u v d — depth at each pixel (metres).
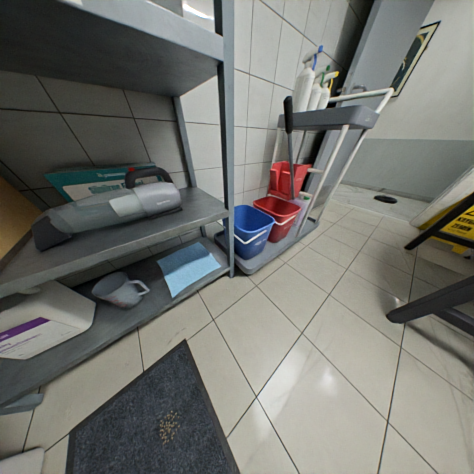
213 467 0.351
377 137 2.116
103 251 0.307
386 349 0.562
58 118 0.378
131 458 0.359
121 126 0.461
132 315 0.533
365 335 0.602
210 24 0.458
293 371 0.505
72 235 0.352
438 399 0.451
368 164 2.320
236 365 0.517
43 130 0.374
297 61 0.721
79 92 0.377
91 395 0.450
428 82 1.612
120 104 0.433
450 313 0.479
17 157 0.371
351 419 0.418
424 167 1.882
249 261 0.787
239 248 0.751
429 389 0.470
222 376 0.492
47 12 0.156
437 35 1.460
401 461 0.361
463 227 1.019
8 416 0.411
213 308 0.690
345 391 0.466
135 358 0.529
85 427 0.396
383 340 0.587
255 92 0.674
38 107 0.351
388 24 0.741
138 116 0.473
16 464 0.313
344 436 0.393
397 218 1.534
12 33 0.188
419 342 0.582
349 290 0.784
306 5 0.603
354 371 0.507
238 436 0.392
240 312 0.676
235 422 0.412
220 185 0.850
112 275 0.685
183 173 0.672
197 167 0.699
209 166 0.737
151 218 0.421
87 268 0.634
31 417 0.412
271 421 0.414
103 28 0.180
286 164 0.788
